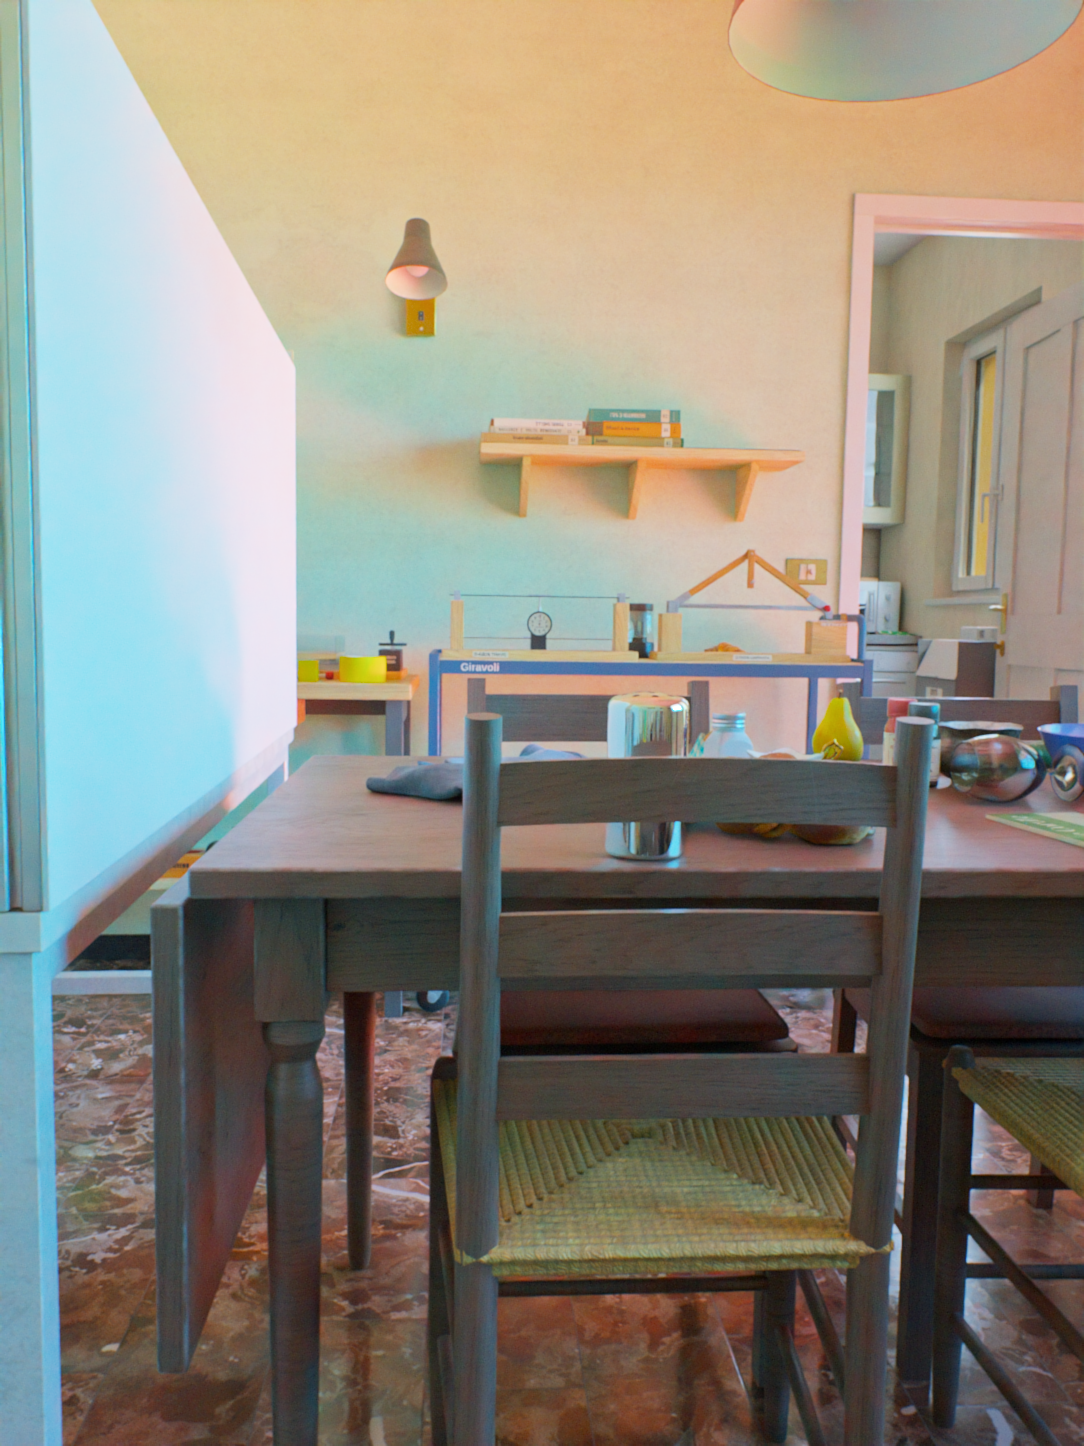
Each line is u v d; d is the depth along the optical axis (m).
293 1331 1.015
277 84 3.041
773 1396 1.347
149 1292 1.635
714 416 3.198
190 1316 0.975
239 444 1.678
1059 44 3.171
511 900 1.005
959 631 5.106
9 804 0.863
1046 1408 1.421
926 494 5.484
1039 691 3.999
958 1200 1.352
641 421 2.985
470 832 0.869
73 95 0.904
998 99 3.173
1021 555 4.159
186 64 3.021
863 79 1.477
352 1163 1.679
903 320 5.792
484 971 0.888
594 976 1.016
